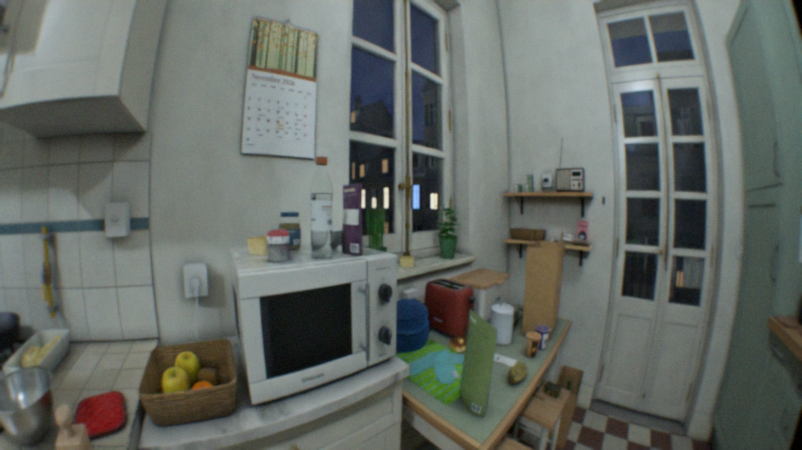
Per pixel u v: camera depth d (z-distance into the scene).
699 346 0.792
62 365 0.310
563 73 1.642
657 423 0.958
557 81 1.694
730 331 0.530
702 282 0.830
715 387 0.565
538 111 1.864
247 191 0.866
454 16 1.725
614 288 1.487
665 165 1.087
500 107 2.028
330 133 1.069
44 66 0.195
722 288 0.629
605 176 1.433
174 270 0.702
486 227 1.885
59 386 0.250
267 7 0.854
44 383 0.181
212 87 0.758
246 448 0.462
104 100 0.346
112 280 0.545
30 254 0.304
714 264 0.743
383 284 0.717
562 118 1.694
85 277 0.472
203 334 0.764
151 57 0.560
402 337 1.081
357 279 0.674
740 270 0.501
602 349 1.505
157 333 0.648
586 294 1.563
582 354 1.553
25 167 0.279
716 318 0.650
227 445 0.414
